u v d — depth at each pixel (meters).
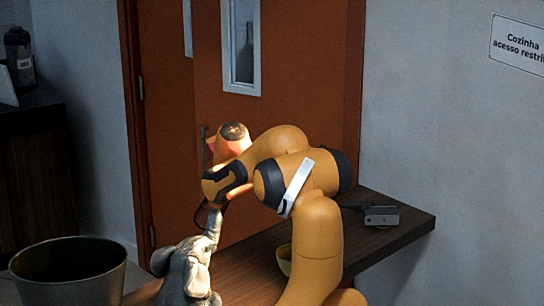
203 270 1.974
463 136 2.353
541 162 2.093
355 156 2.737
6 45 4.000
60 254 1.846
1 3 4.202
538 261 2.178
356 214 2.566
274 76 2.854
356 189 2.737
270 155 1.690
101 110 4.023
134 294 2.137
